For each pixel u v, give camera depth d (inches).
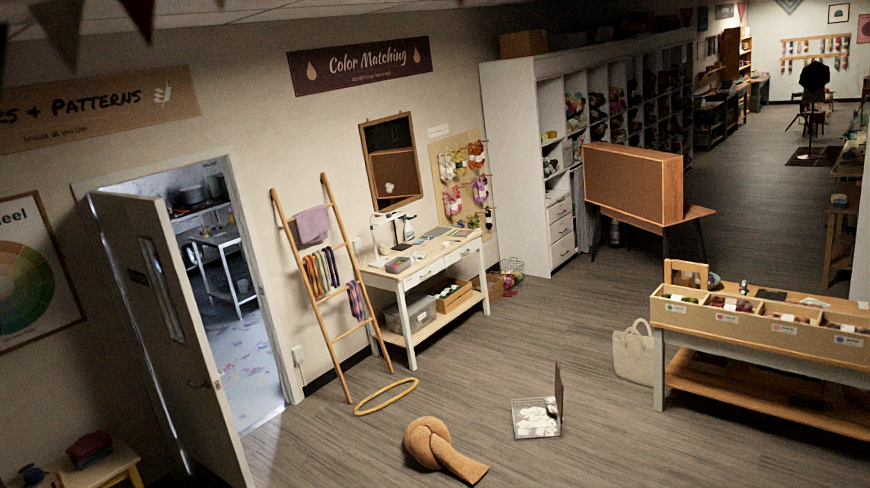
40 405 115.39
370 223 173.60
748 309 118.08
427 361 179.84
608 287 211.87
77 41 43.40
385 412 156.88
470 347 184.35
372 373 177.64
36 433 115.32
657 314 130.83
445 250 180.52
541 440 136.65
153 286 111.02
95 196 115.68
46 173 111.84
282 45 150.21
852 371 107.25
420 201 199.93
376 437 146.91
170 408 133.67
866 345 103.15
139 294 118.86
